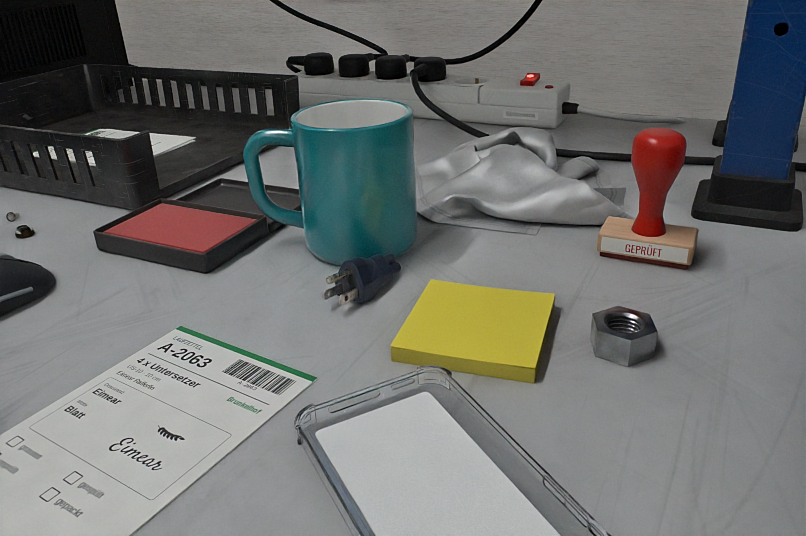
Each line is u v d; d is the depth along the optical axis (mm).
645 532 252
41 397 346
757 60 454
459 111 770
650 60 2000
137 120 845
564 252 465
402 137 433
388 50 2373
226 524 266
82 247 513
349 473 284
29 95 821
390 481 279
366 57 830
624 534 252
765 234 475
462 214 525
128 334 397
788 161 471
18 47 861
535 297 393
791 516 255
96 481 289
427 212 520
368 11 2345
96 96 895
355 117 489
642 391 327
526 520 257
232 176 645
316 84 842
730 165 490
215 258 465
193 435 312
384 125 420
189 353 374
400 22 2308
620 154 626
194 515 271
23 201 611
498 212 506
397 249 461
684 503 264
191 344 382
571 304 403
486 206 508
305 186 447
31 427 323
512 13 2125
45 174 607
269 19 2542
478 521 258
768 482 271
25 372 367
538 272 441
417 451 294
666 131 419
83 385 352
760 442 291
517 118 742
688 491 269
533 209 500
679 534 251
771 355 347
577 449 293
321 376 350
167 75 824
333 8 2401
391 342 376
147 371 360
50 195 622
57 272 476
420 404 323
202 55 2761
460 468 283
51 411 333
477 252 472
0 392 352
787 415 306
